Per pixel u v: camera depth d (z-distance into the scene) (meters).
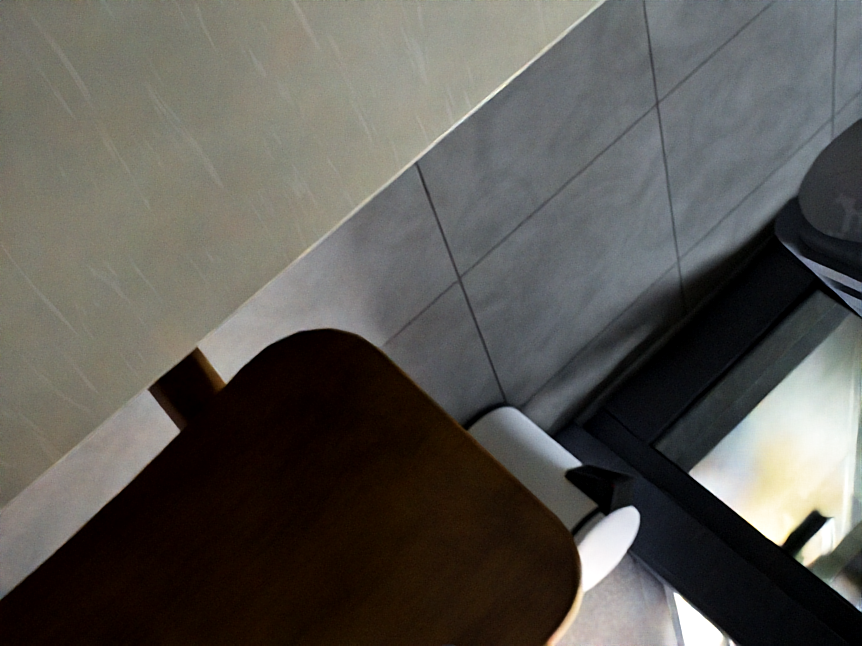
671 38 1.842
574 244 1.979
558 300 2.042
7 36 0.290
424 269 1.756
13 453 0.364
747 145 2.172
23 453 0.367
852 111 2.367
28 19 0.292
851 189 0.086
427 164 1.635
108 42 0.309
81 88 0.311
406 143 0.402
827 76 2.225
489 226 1.802
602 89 1.799
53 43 0.299
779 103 2.164
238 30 0.333
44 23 0.295
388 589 0.564
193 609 0.580
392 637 0.556
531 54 0.419
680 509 2.164
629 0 1.725
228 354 1.584
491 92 0.416
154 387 0.660
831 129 2.351
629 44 1.782
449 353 1.916
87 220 0.335
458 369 1.958
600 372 2.278
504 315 1.959
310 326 1.660
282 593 0.574
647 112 1.909
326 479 0.589
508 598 0.549
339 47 0.360
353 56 0.366
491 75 0.411
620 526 1.970
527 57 0.418
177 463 0.609
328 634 0.562
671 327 2.368
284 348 0.616
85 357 0.362
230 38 0.333
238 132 0.353
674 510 2.166
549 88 1.716
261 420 0.607
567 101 1.760
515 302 1.959
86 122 0.318
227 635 0.572
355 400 0.597
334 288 1.650
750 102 2.097
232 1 0.327
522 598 0.548
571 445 2.275
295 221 0.388
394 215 1.648
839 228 0.086
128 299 0.361
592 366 2.245
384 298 1.733
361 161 0.393
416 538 0.568
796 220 0.091
